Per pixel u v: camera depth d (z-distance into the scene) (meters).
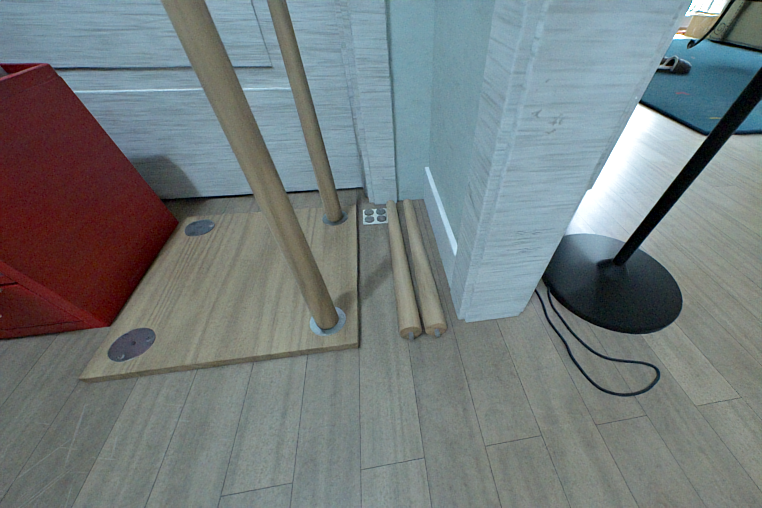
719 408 0.407
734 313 0.523
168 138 0.600
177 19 0.174
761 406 0.411
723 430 0.388
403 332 0.451
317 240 0.599
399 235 0.604
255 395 0.401
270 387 0.409
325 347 0.437
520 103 0.232
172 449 0.355
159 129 0.585
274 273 0.533
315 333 0.448
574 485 0.342
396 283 0.512
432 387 0.416
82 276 0.434
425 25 0.483
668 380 0.433
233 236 0.600
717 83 1.614
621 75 0.225
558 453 0.364
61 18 0.452
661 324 0.482
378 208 0.714
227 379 0.416
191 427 0.372
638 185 0.828
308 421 0.381
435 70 0.511
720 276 0.586
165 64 0.513
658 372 0.436
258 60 0.530
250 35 0.503
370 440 0.368
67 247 0.418
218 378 0.416
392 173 0.664
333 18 0.501
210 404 0.392
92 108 0.542
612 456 0.363
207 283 0.513
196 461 0.347
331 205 0.607
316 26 0.506
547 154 0.268
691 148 1.015
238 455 0.353
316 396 0.403
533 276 0.418
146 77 0.525
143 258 0.547
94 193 0.467
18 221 0.365
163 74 0.526
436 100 0.529
